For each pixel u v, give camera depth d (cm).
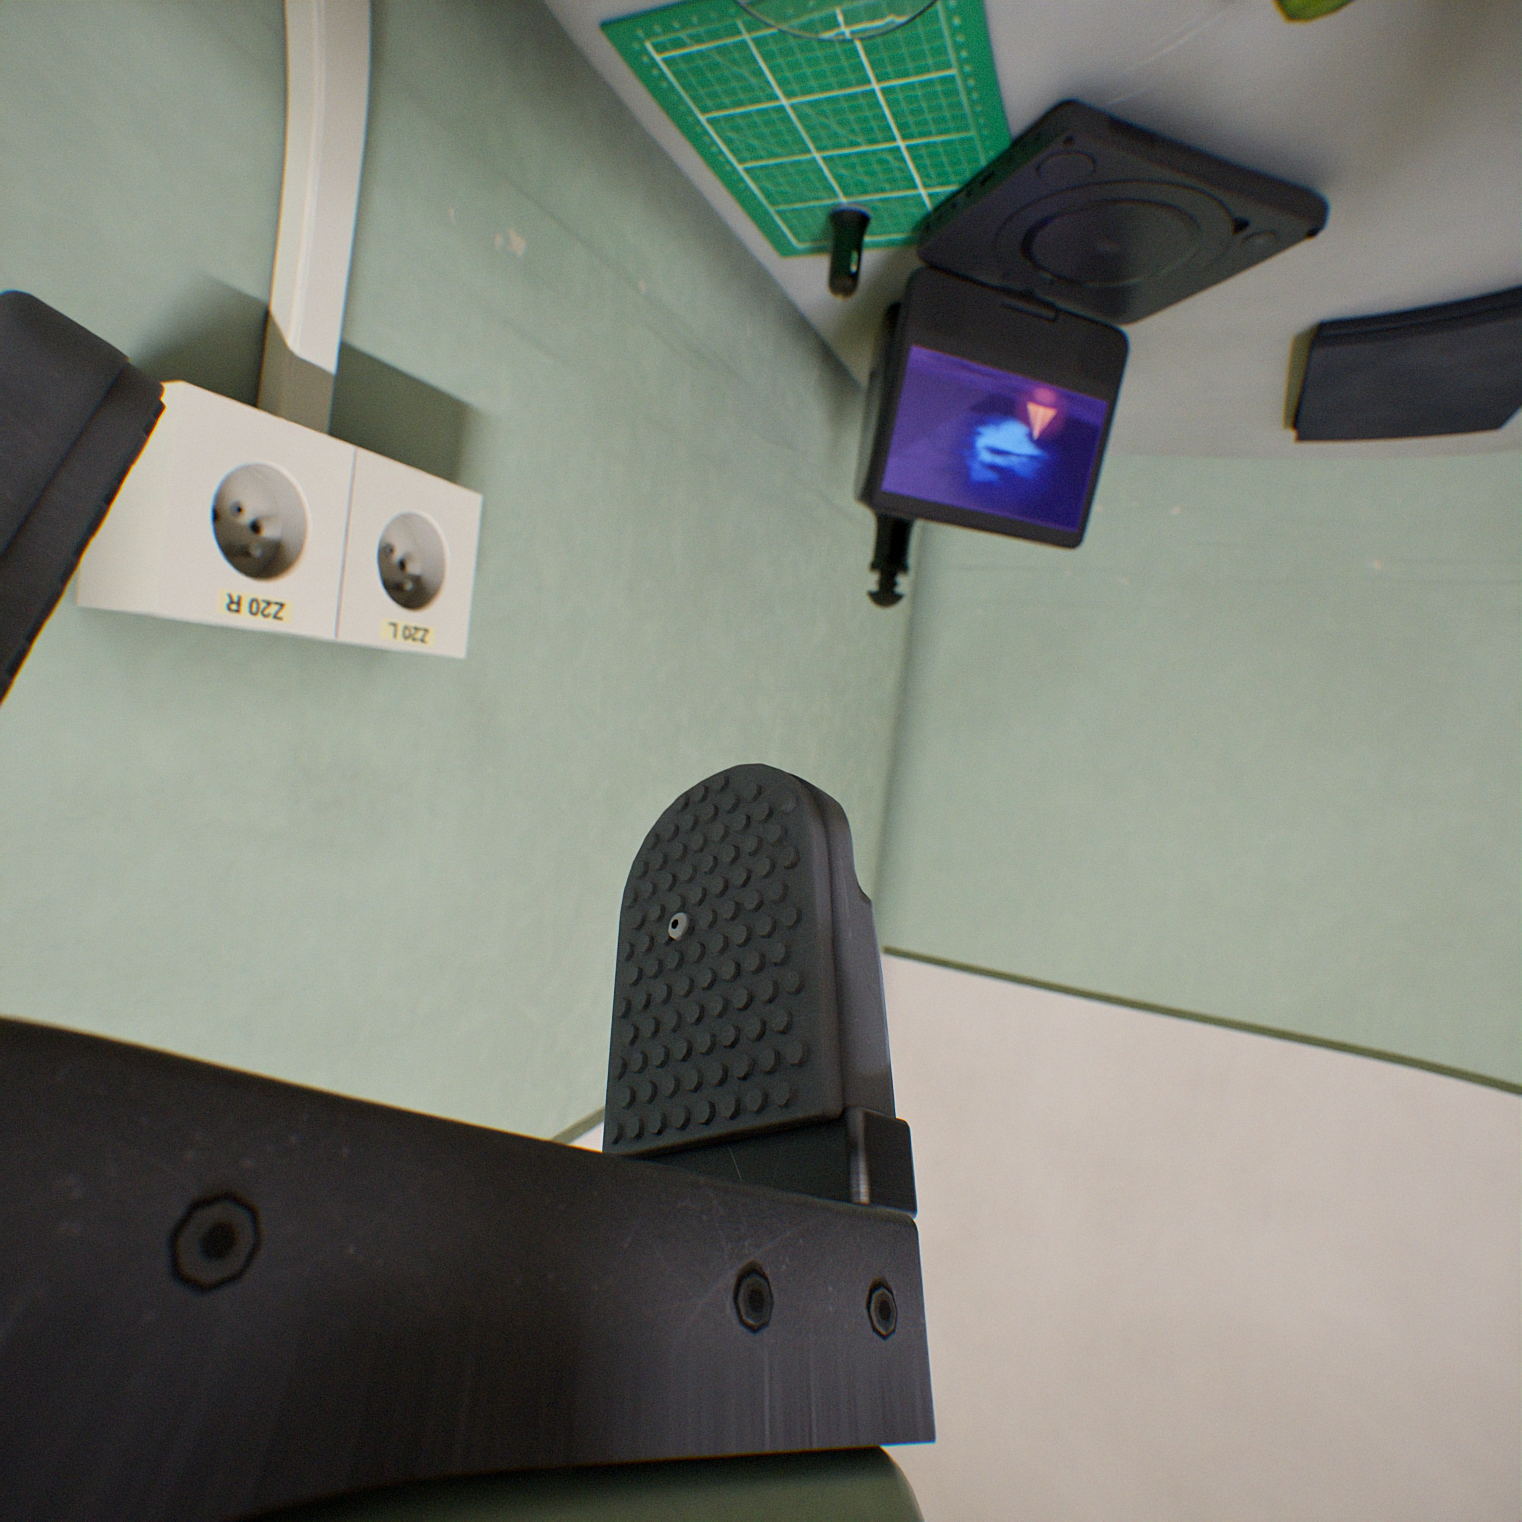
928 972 125.7
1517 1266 100.1
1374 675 104.2
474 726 49.7
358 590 36.0
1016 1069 120.8
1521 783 98.8
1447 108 47.4
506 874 53.8
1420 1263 102.7
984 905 122.7
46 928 31.0
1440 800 101.5
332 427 39.2
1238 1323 109.5
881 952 128.5
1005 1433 120.7
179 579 29.3
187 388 28.6
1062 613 118.8
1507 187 52.8
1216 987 111.0
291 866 40.2
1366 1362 104.9
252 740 37.7
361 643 37.3
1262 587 109.2
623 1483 6.2
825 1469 7.5
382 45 38.7
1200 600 112.1
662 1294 6.9
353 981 44.2
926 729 126.0
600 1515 5.9
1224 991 110.6
